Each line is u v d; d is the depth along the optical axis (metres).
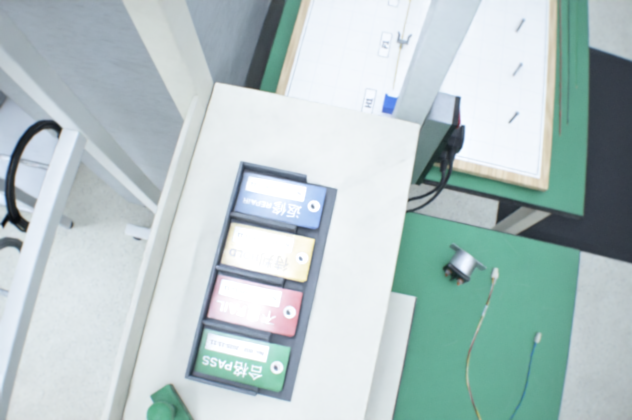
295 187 0.570
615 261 1.788
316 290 0.560
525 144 1.058
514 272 1.020
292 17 1.164
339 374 0.537
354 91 1.083
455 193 1.846
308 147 0.601
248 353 0.525
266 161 0.596
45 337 1.696
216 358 0.523
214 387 0.532
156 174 1.319
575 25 1.176
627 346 1.708
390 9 1.138
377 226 0.578
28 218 1.804
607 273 1.776
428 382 0.964
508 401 0.955
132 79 0.792
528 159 1.050
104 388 1.657
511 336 0.987
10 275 1.749
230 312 0.535
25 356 1.677
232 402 0.528
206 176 0.591
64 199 0.746
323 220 0.575
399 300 0.855
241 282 0.543
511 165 1.046
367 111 1.072
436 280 1.015
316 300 0.557
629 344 1.710
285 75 1.091
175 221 0.577
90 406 1.640
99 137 0.811
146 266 0.524
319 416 0.526
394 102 1.056
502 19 1.138
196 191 0.586
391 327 0.844
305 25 1.124
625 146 1.896
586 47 1.160
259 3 1.147
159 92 0.820
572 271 1.021
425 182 1.078
